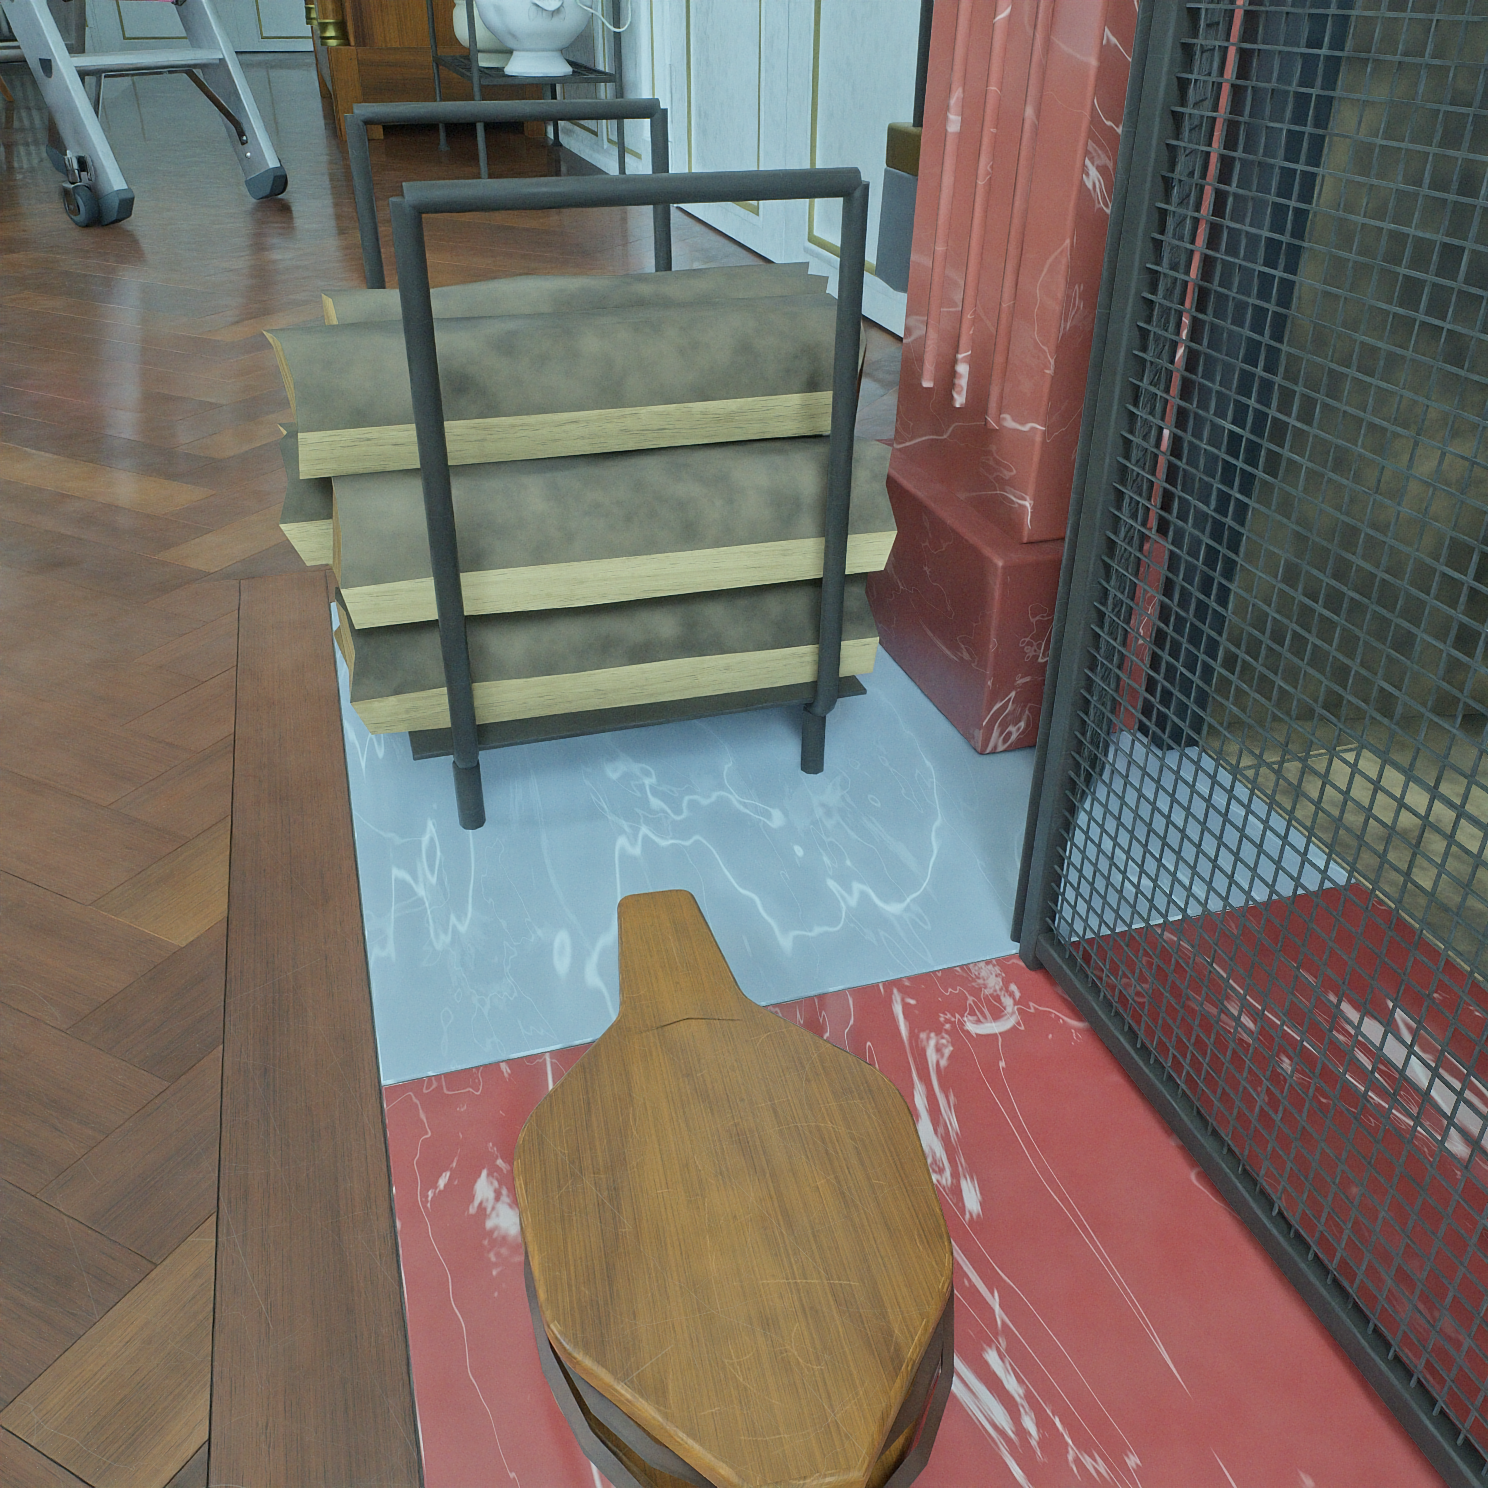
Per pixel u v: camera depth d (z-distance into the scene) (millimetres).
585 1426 453
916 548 923
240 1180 569
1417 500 845
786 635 820
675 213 2789
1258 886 757
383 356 743
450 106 938
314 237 2511
